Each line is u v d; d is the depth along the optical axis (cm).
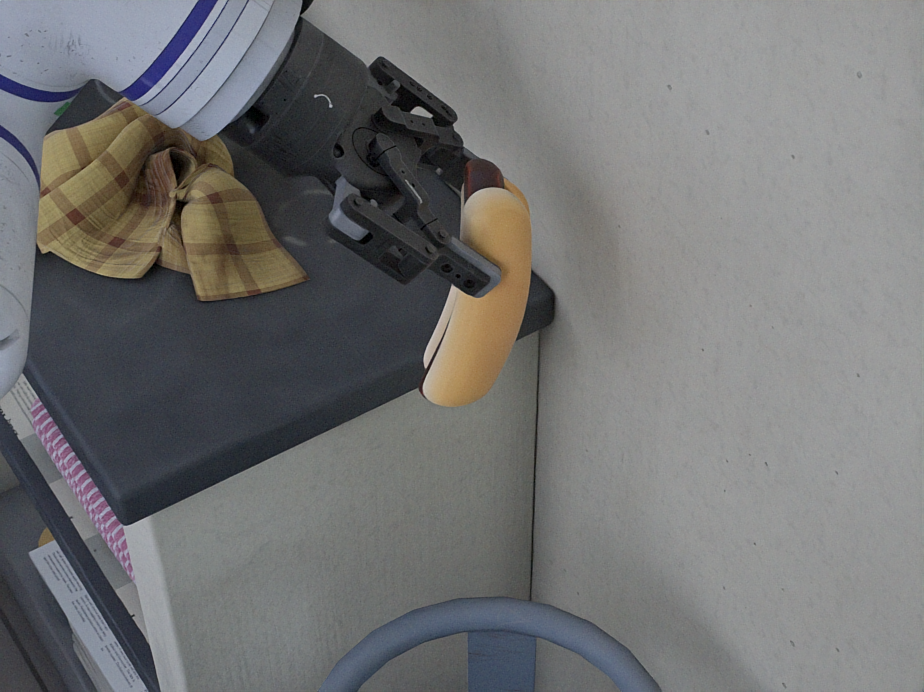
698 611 117.0
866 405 90.6
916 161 79.4
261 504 114.8
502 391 122.0
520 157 112.5
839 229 86.4
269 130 93.3
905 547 92.8
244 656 124.5
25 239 87.5
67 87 92.7
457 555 131.8
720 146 92.4
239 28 89.8
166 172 118.3
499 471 128.0
